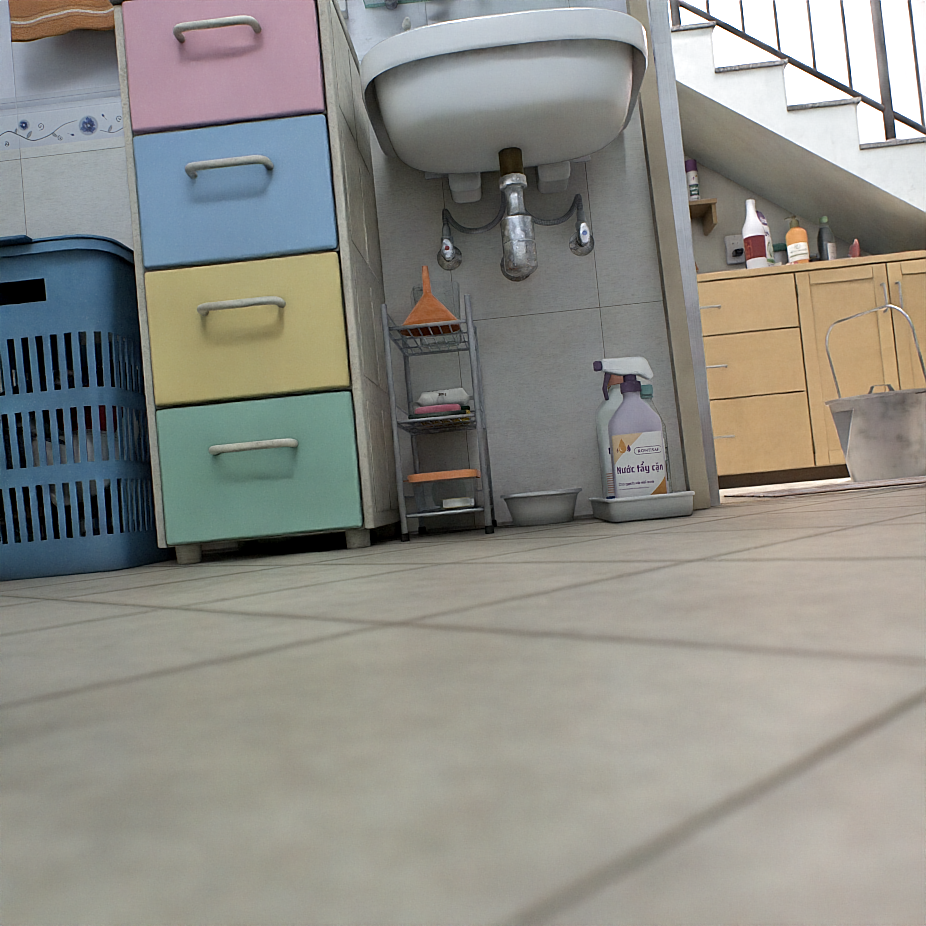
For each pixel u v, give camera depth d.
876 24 3.431
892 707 0.241
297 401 1.431
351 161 1.554
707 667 0.313
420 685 0.329
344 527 1.422
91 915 0.159
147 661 0.450
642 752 0.223
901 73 4.248
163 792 0.227
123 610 0.744
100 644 0.536
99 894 0.167
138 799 0.223
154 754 0.266
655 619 0.430
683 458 1.702
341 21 1.601
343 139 1.485
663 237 1.736
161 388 1.444
